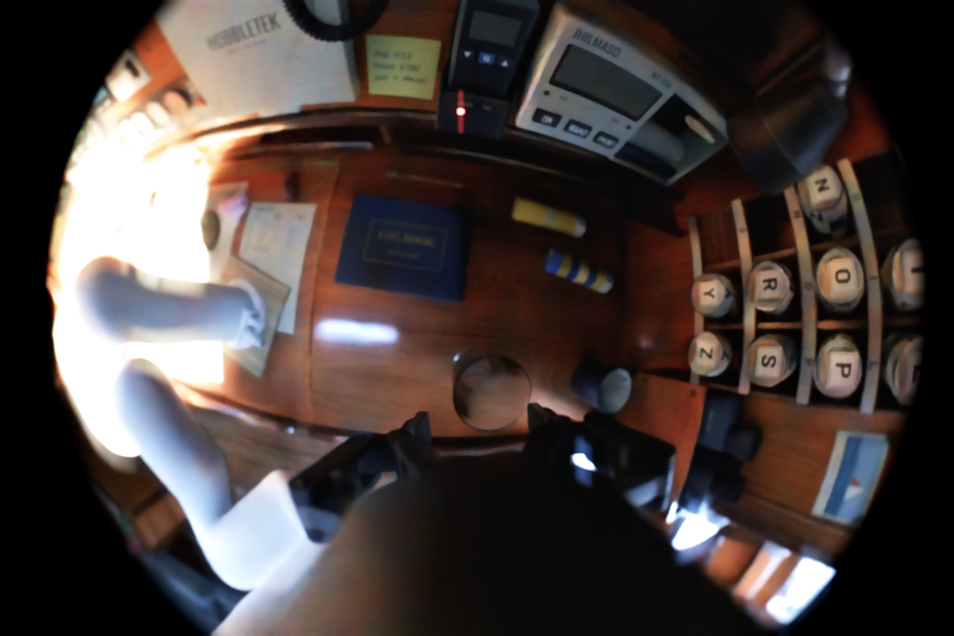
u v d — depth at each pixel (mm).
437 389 390
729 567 460
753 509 122
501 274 428
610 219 494
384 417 366
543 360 434
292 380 333
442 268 389
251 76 109
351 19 108
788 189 102
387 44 143
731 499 136
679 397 241
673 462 57
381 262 368
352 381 360
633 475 63
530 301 436
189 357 269
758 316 150
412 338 388
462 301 410
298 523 116
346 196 376
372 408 363
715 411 200
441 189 415
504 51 134
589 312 463
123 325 62
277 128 203
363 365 366
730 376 206
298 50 106
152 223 236
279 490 144
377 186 389
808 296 93
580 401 447
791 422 125
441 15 121
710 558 581
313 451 1005
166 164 242
